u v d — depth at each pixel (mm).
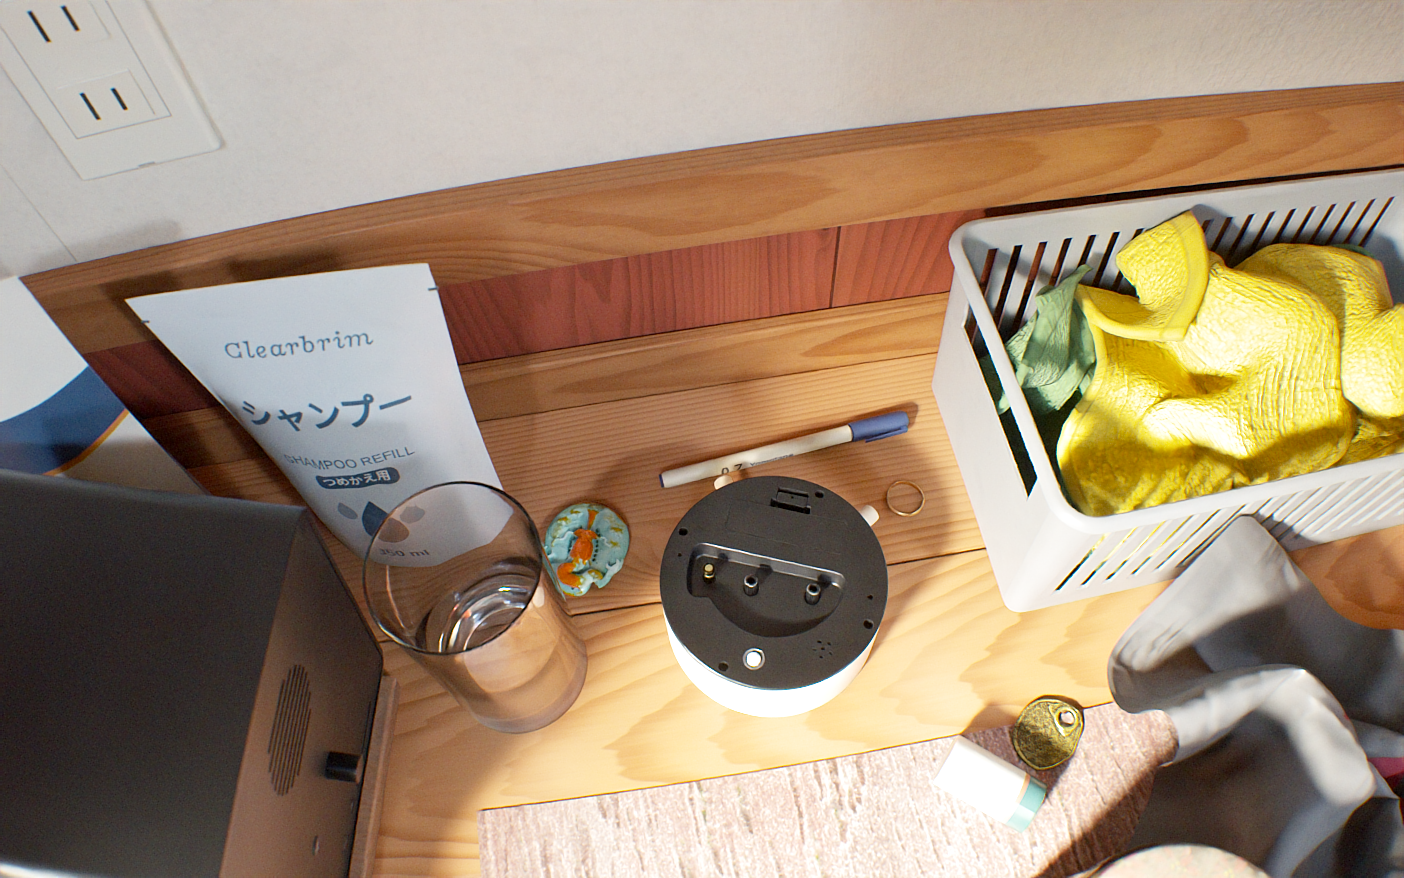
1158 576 473
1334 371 421
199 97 365
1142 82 433
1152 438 440
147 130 365
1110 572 447
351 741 418
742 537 466
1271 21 407
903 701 470
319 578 351
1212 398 419
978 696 468
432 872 438
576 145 424
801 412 559
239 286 349
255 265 429
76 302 426
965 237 454
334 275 349
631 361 541
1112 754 447
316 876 367
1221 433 412
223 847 262
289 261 431
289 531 316
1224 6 397
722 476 514
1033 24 397
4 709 271
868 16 385
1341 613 475
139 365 489
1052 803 438
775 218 458
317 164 407
